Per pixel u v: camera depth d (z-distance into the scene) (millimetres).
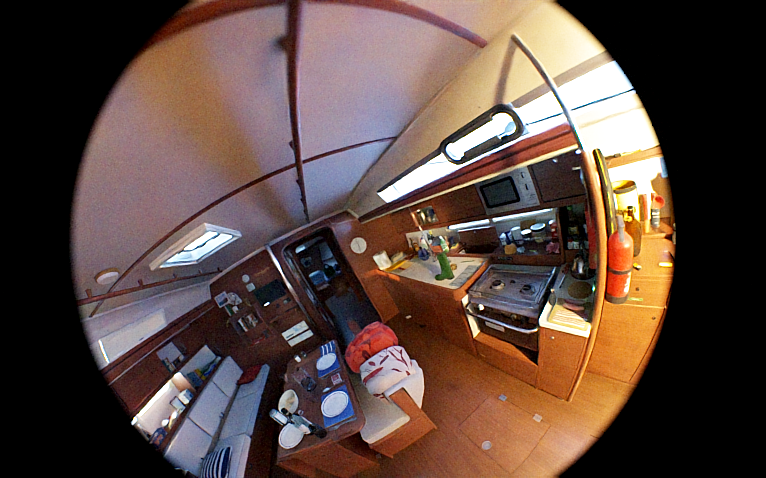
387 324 2715
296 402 892
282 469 657
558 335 501
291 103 311
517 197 1008
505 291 998
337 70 320
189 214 522
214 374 1381
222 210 708
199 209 551
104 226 158
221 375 1456
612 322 337
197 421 658
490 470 348
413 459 647
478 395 948
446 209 1744
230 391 1393
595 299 329
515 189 994
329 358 1367
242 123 335
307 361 1443
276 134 466
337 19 172
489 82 419
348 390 934
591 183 264
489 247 1534
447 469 483
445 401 1054
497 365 1038
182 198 411
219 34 97
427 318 1927
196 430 566
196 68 125
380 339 1091
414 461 628
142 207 273
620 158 311
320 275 5846
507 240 1173
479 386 1022
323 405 827
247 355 2007
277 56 207
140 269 469
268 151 530
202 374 1212
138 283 524
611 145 378
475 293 1176
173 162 267
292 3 90
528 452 321
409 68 385
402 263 2497
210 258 1237
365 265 2756
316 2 119
